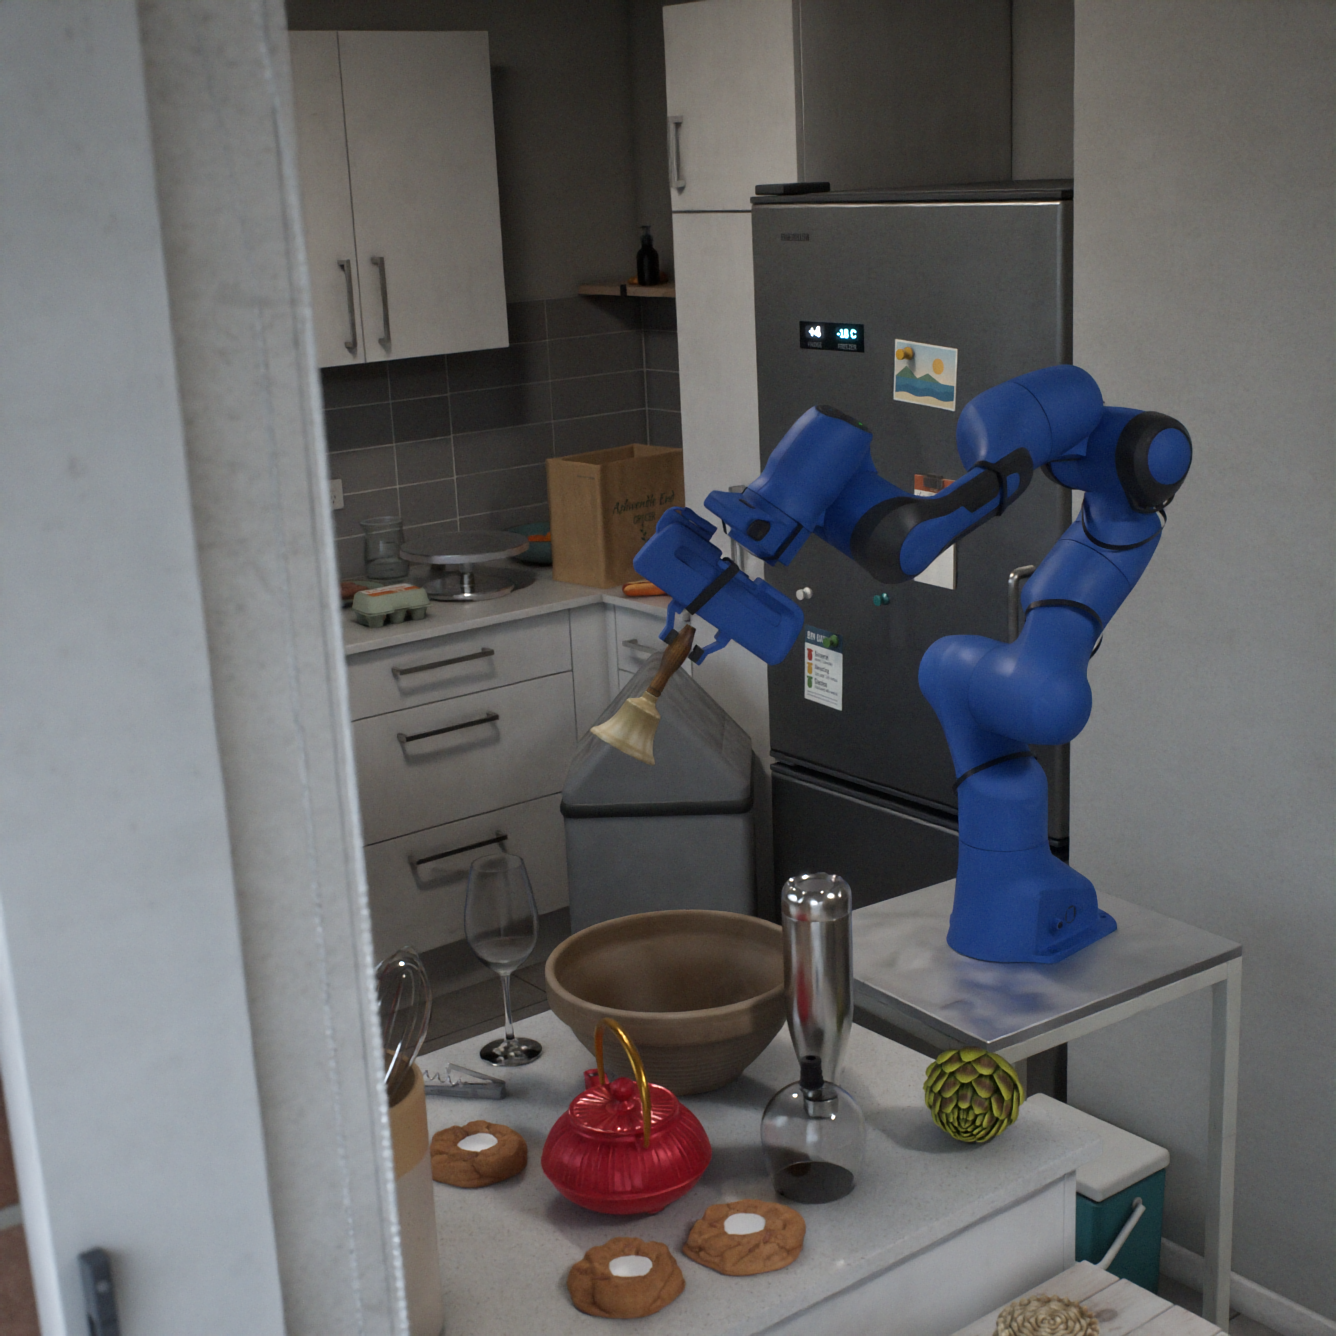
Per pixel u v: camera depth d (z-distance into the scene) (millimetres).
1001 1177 1848
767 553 2126
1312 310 2659
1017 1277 1902
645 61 4922
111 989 877
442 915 4359
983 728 2359
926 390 3303
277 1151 988
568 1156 1796
